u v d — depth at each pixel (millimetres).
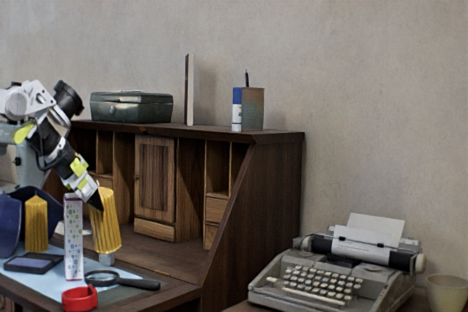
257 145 1382
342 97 1500
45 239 1453
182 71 1865
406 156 1392
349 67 1482
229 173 1480
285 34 1605
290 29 1593
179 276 1307
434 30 1329
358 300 1157
